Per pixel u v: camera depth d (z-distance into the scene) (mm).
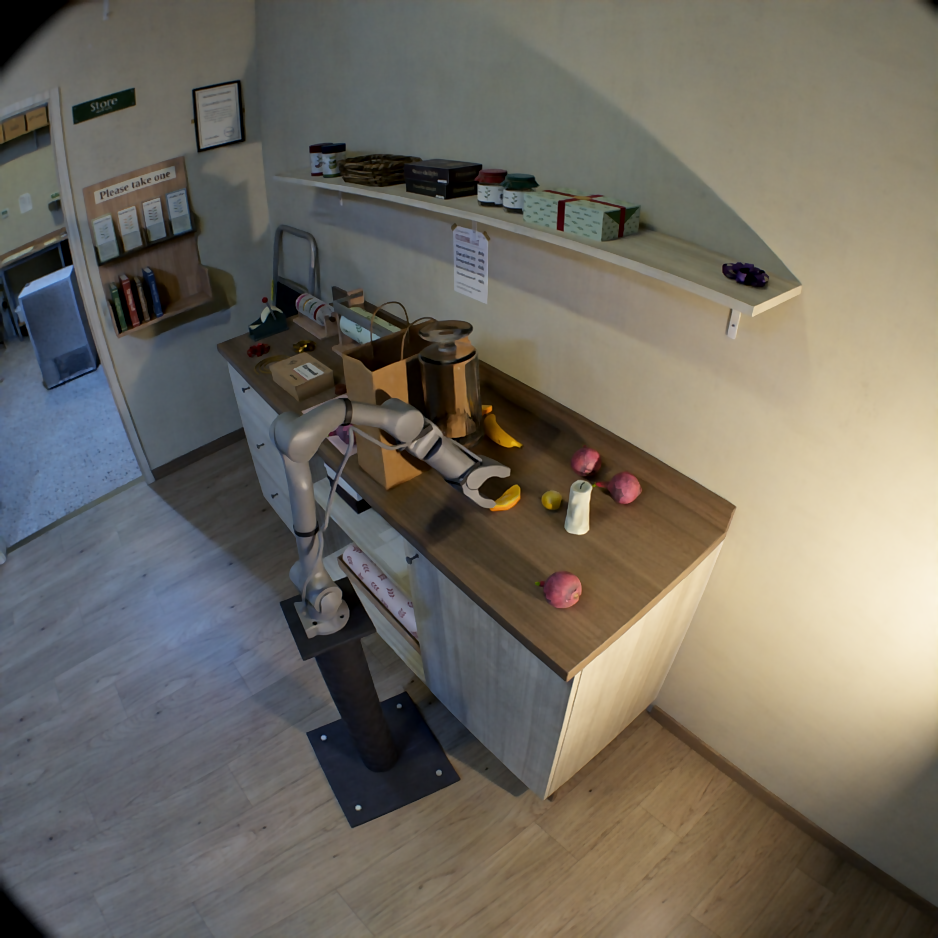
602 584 1143
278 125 2054
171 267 2271
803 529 1104
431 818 1540
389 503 1321
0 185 3712
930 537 863
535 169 1223
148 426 2592
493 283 1524
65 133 1549
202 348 2618
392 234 1779
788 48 662
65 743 1542
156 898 1180
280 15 1667
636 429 1368
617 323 1268
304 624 1134
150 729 1669
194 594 2182
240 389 2049
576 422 1492
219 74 1891
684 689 1641
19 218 4101
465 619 1286
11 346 4441
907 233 687
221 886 1269
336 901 1293
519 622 1069
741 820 1492
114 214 1928
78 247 1879
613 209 960
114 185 1852
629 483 1287
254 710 1794
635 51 875
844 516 1011
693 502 1298
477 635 1276
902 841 1106
